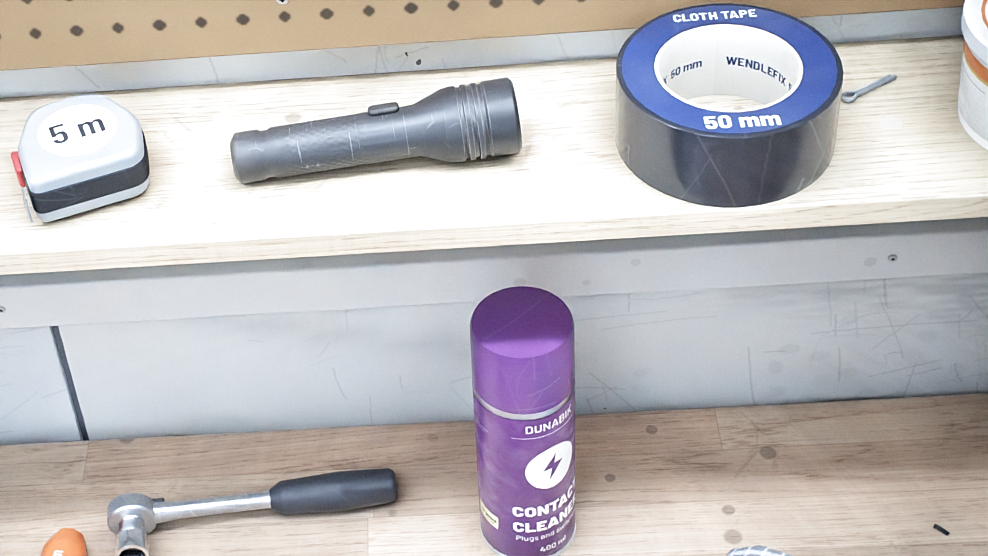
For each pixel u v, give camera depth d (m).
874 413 1.251
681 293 1.212
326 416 1.298
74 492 1.261
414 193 0.992
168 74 1.091
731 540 1.179
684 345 1.245
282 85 1.080
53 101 1.088
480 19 1.033
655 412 1.270
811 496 1.200
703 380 1.269
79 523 1.239
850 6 1.025
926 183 0.961
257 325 1.236
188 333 1.241
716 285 1.174
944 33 1.065
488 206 0.978
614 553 1.179
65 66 1.059
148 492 1.255
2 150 1.055
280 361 1.260
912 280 1.202
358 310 1.225
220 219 0.990
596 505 1.211
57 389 1.281
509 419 1.087
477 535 1.200
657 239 1.161
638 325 1.232
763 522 1.187
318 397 1.284
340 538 1.209
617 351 1.250
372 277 1.172
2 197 1.022
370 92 1.067
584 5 1.026
